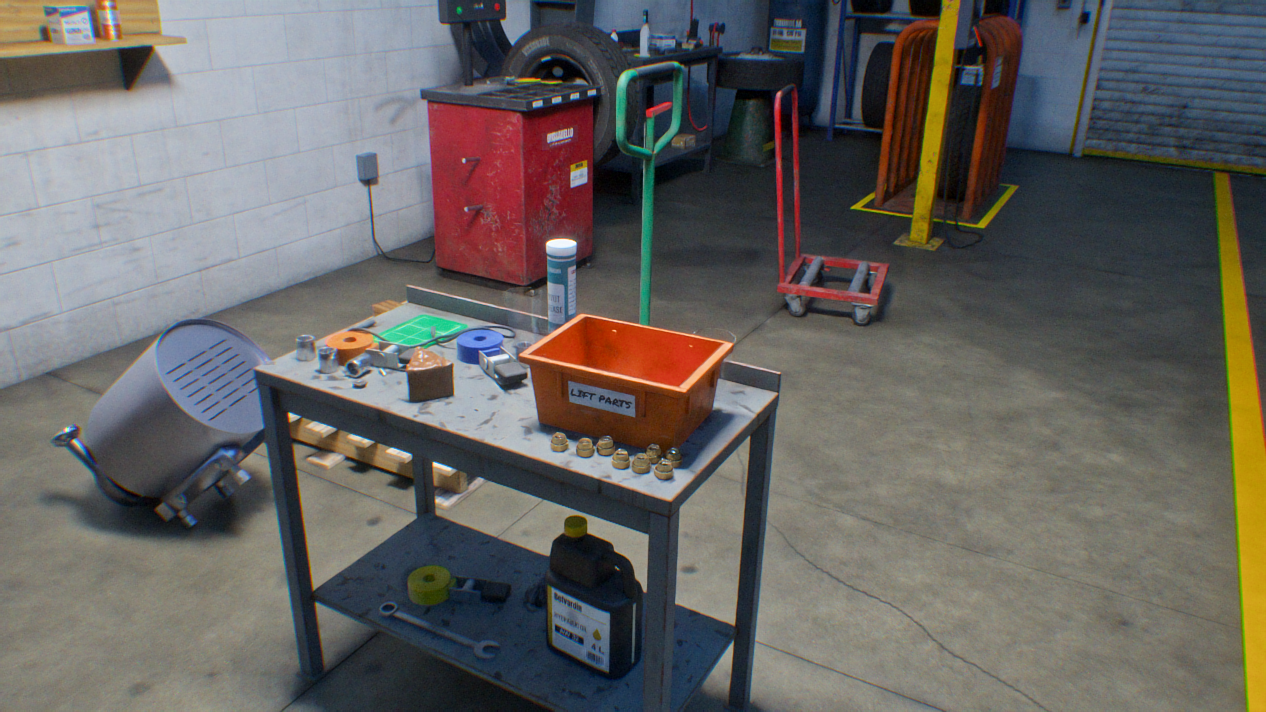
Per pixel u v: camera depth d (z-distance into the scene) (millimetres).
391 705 1999
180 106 3752
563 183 4436
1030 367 3746
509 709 1997
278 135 4204
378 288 4441
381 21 4597
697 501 2776
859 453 3065
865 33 8506
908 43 5909
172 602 2293
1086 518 2732
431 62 4968
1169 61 7358
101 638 2166
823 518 2706
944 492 2851
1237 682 2111
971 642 2224
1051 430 3244
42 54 3021
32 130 3271
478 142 4197
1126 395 3521
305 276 4520
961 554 2555
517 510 2710
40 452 2949
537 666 1815
